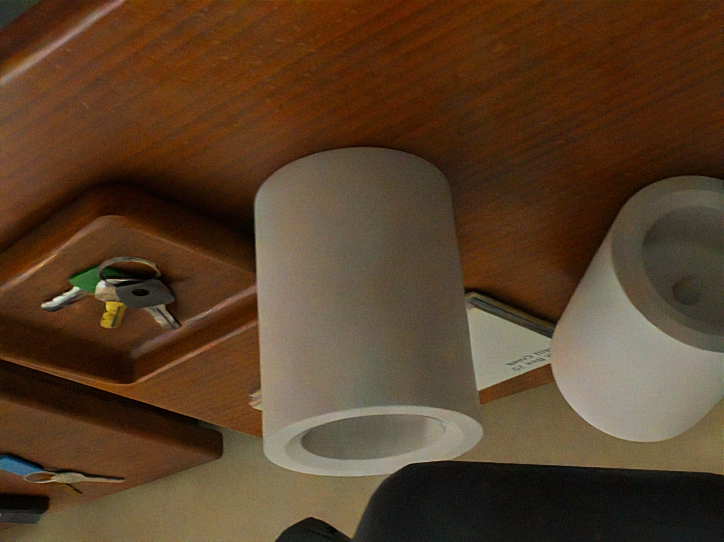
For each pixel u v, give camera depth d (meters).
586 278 0.425
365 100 0.348
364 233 0.355
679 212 0.406
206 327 0.477
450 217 0.385
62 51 0.314
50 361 0.481
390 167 0.370
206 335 0.475
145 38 0.311
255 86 0.336
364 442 0.387
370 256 0.350
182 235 0.386
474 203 0.415
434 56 0.330
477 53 0.330
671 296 0.413
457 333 0.355
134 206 0.373
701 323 0.378
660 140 0.384
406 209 0.364
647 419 0.435
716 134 0.383
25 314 0.463
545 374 0.596
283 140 0.365
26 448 0.710
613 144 0.384
